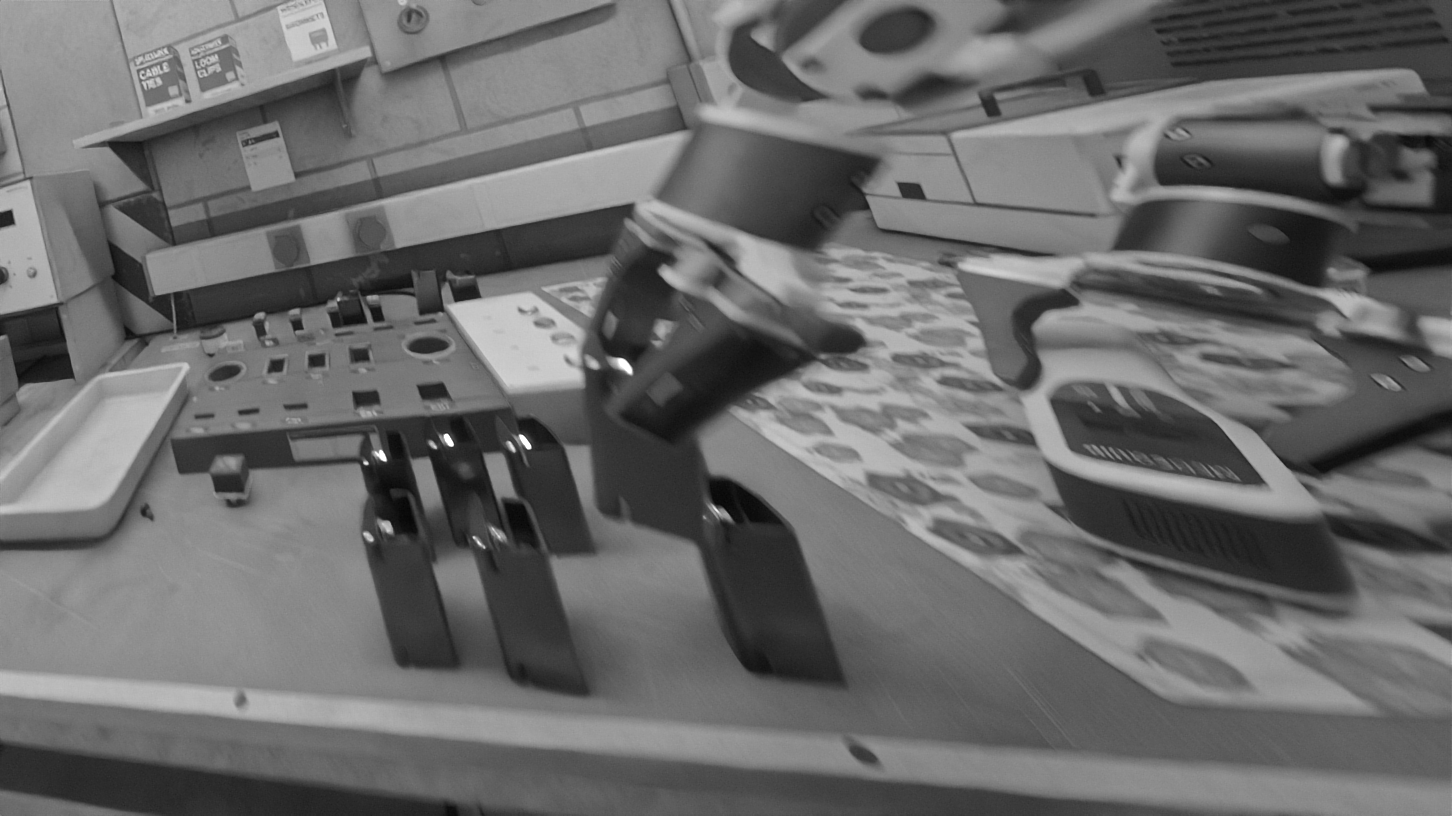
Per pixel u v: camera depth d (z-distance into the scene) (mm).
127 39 1138
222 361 720
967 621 242
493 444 442
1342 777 173
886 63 167
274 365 673
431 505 403
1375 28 439
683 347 185
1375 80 409
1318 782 173
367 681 287
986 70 147
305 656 311
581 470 398
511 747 243
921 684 224
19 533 495
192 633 347
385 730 262
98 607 391
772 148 184
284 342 729
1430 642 197
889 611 254
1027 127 508
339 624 325
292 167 1016
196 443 533
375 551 295
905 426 357
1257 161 276
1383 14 434
